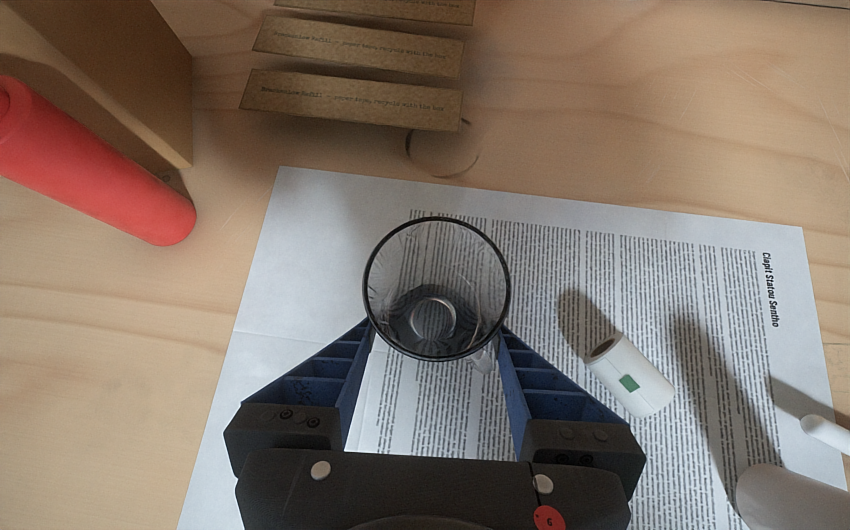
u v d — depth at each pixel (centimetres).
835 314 32.5
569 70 40.5
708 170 36.8
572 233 34.9
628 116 38.7
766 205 35.6
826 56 40.8
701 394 30.6
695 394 30.7
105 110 28.8
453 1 38.9
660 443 29.6
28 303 33.4
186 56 40.2
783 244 34.4
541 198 36.0
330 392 14.5
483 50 41.4
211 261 34.4
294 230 35.2
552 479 10.3
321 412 12.6
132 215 29.1
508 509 9.5
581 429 12.3
